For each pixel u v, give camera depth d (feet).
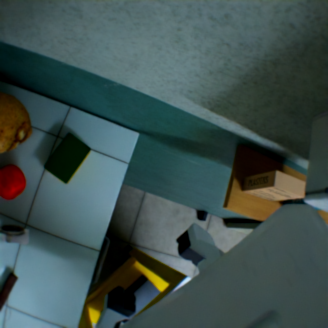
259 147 1.714
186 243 0.498
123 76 1.391
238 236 5.196
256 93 1.183
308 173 1.087
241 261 0.327
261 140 1.611
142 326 0.379
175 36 0.992
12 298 1.577
